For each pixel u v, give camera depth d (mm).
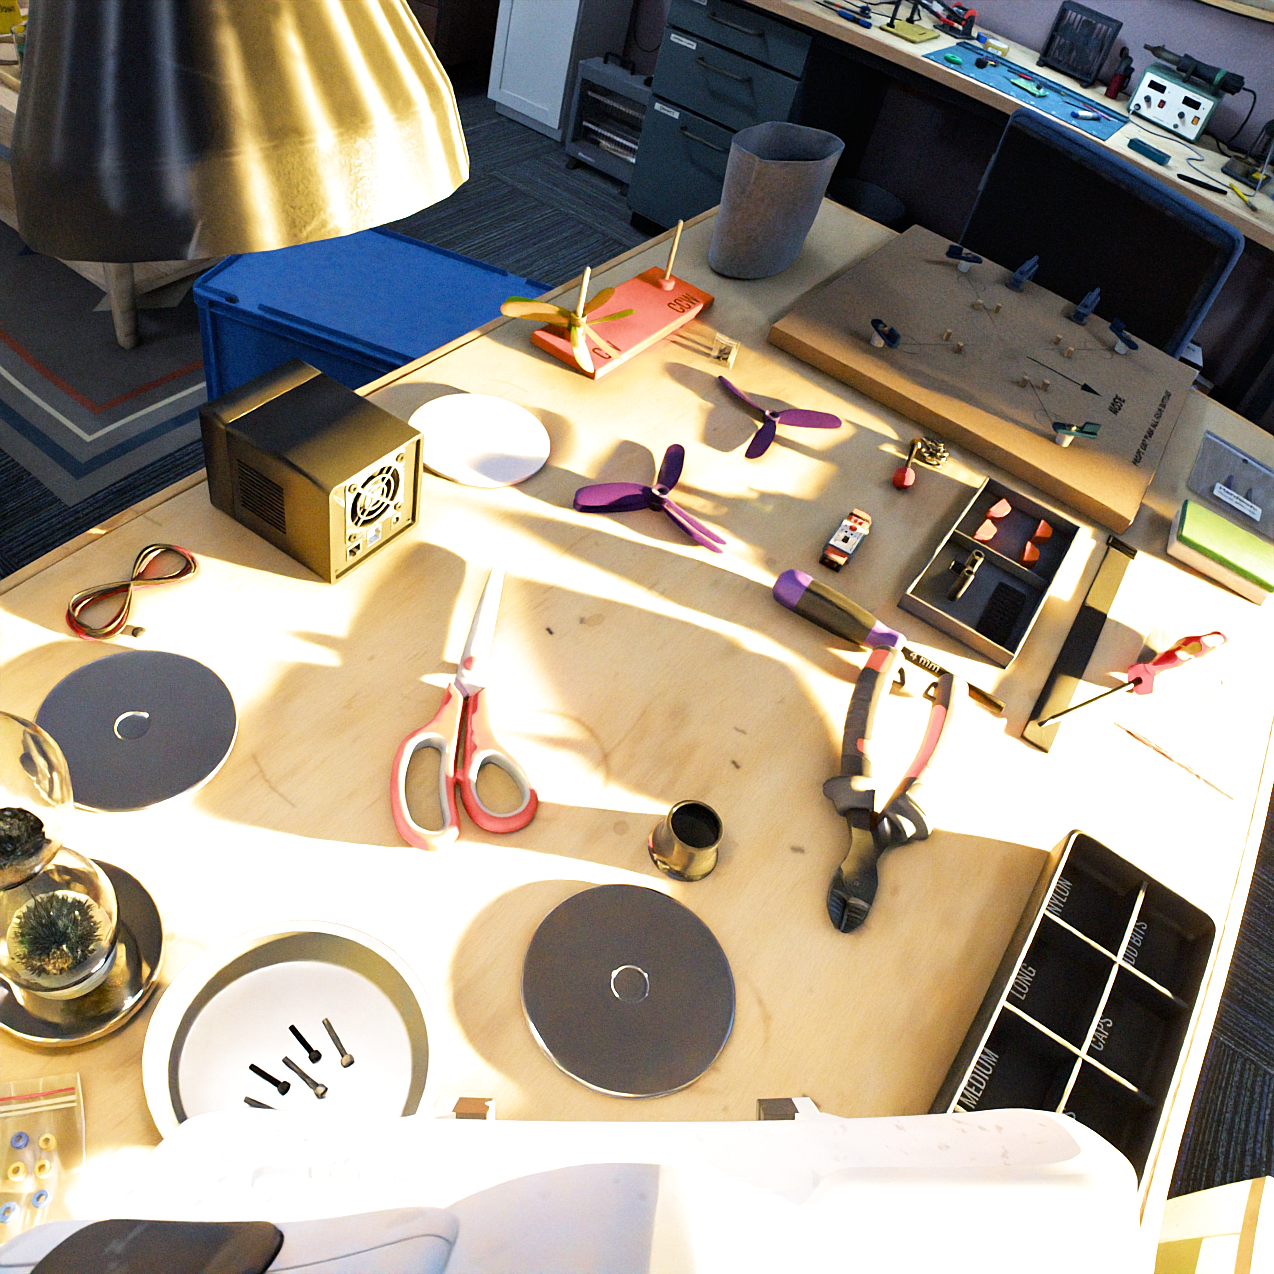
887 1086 457
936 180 2824
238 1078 394
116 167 133
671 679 603
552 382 791
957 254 1032
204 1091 387
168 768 493
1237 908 565
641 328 853
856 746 567
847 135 2784
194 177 135
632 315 865
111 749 493
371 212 148
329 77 139
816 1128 212
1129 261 1461
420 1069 404
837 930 509
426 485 679
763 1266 101
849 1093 452
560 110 3071
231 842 478
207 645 554
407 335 1729
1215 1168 1294
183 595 574
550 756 547
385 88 145
